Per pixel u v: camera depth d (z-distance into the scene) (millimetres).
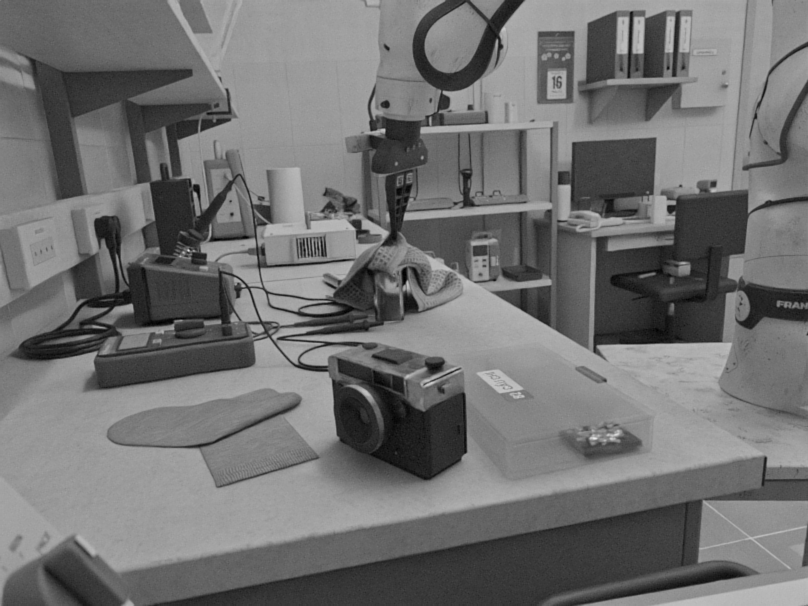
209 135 2942
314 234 1396
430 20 720
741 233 2748
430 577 449
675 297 2796
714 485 475
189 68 1132
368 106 943
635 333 3667
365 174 3113
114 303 1040
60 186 1128
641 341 3165
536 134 3304
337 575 431
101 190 1447
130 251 1673
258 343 838
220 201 1098
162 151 2387
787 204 675
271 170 2172
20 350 830
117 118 1690
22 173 987
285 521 425
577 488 447
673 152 3510
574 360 707
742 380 730
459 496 443
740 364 735
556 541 467
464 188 2920
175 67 1111
